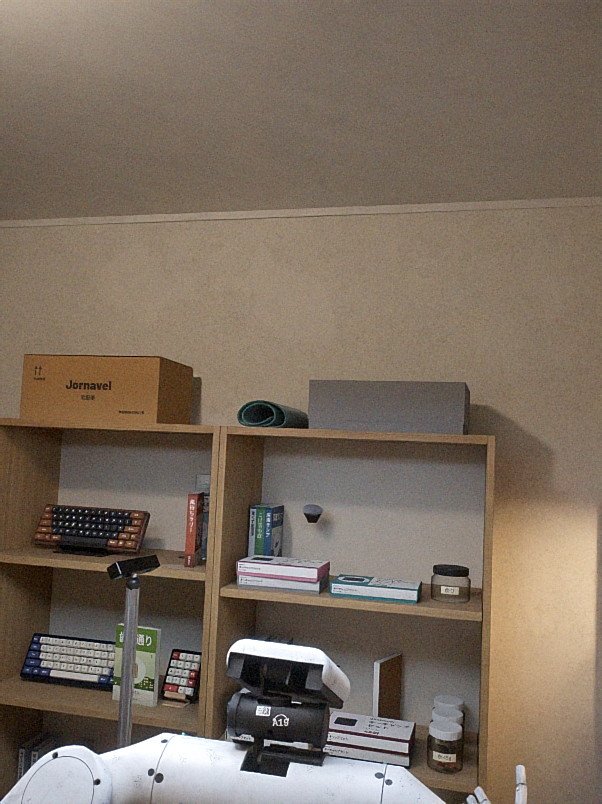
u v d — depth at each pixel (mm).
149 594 1927
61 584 1991
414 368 1812
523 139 1441
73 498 2003
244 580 1597
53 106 1389
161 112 1394
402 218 1849
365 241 1868
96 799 761
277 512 1788
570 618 1679
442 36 1101
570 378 1721
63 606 1984
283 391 1889
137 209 1976
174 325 1979
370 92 1281
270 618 1842
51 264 2087
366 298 1855
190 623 1893
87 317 2045
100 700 1689
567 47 1116
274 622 1839
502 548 1728
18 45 1179
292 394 1883
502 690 1703
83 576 1977
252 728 796
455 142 1469
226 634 1634
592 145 1455
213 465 1603
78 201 1932
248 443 1754
